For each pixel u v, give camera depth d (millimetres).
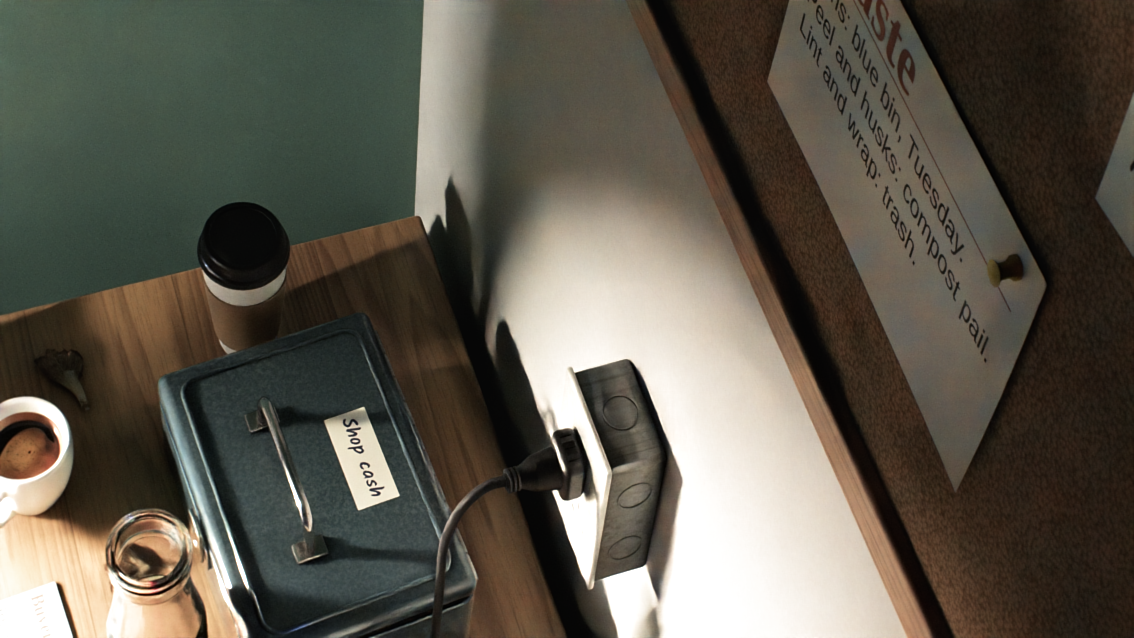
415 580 1415
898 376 889
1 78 1515
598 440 1246
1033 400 779
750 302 1071
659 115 1148
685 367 1188
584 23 1243
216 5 1538
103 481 1528
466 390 1599
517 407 1575
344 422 1479
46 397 1562
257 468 1452
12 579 1478
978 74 771
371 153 1712
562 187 1352
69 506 1514
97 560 1492
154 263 1715
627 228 1240
